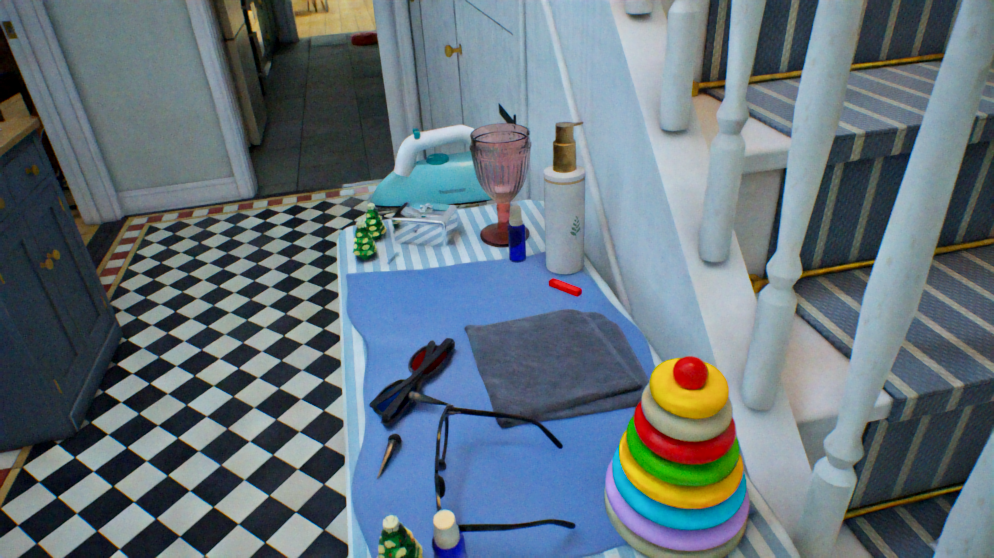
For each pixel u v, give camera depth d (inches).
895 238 16.64
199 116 125.78
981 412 30.33
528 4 45.04
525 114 49.91
